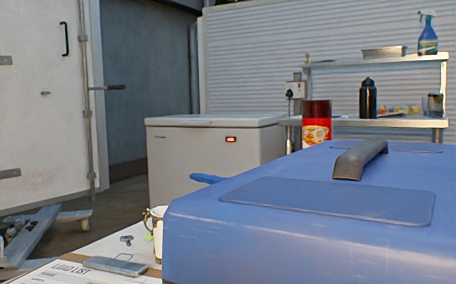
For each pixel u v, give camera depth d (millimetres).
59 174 2011
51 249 2618
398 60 2292
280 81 3267
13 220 2783
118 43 4692
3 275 1947
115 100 4675
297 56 3174
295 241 217
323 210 227
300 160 414
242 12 3368
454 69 2661
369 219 212
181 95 5890
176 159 2728
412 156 420
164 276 268
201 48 3619
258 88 3368
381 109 2267
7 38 1780
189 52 6048
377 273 195
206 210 251
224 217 243
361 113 2087
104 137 2209
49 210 2832
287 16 3179
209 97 3613
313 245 211
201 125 2597
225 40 3473
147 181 4685
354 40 2951
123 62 4777
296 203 244
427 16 2276
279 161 411
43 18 1909
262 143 2467
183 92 5935
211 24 3525
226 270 241
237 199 257
